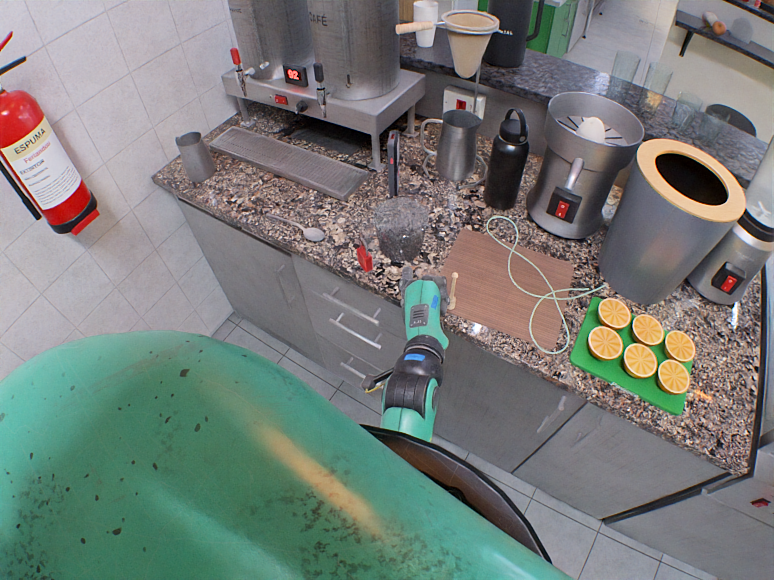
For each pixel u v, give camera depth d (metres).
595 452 0.981
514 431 1.153
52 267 1.091
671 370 0.747
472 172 1.158
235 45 1.323
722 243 0.798
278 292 1.436
